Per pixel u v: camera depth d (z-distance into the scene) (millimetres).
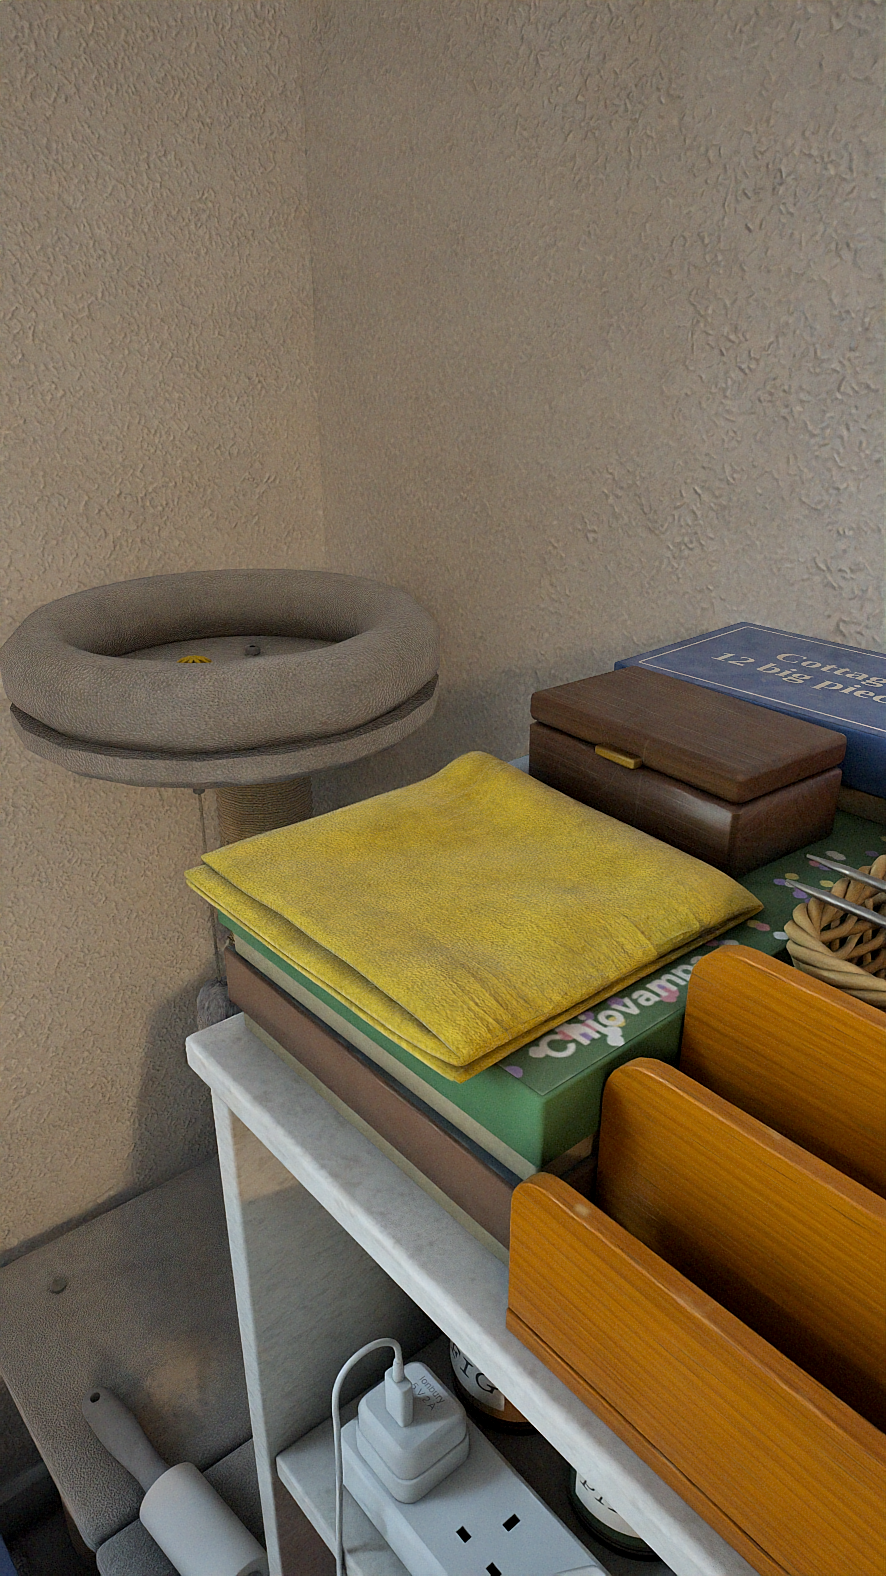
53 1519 1213
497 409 845
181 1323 995
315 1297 578
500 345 824
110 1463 873
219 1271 1049
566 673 864
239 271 938
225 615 927
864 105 570
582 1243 303
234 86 885
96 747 712
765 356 654
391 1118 398
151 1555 807
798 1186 286
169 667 689
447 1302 359
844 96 576
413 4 798
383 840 456
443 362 878
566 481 809
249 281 947
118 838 1040
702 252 668
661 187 678
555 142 732
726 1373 269
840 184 591
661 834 469
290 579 924
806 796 458
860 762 487
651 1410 298
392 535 994
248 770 697
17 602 905
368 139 876
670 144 665
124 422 915
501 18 739
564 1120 334
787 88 599
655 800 466
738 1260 313
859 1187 278
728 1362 267
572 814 471
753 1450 269
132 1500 845
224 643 933
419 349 897
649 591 775
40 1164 1101
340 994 364
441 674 993
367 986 360
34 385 859
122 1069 1130
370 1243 391
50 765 971
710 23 624
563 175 735
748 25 607
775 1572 273
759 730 468
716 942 403
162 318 908
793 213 616
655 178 680
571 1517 566
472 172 798
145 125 850
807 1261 291
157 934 1105
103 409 900
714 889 413
